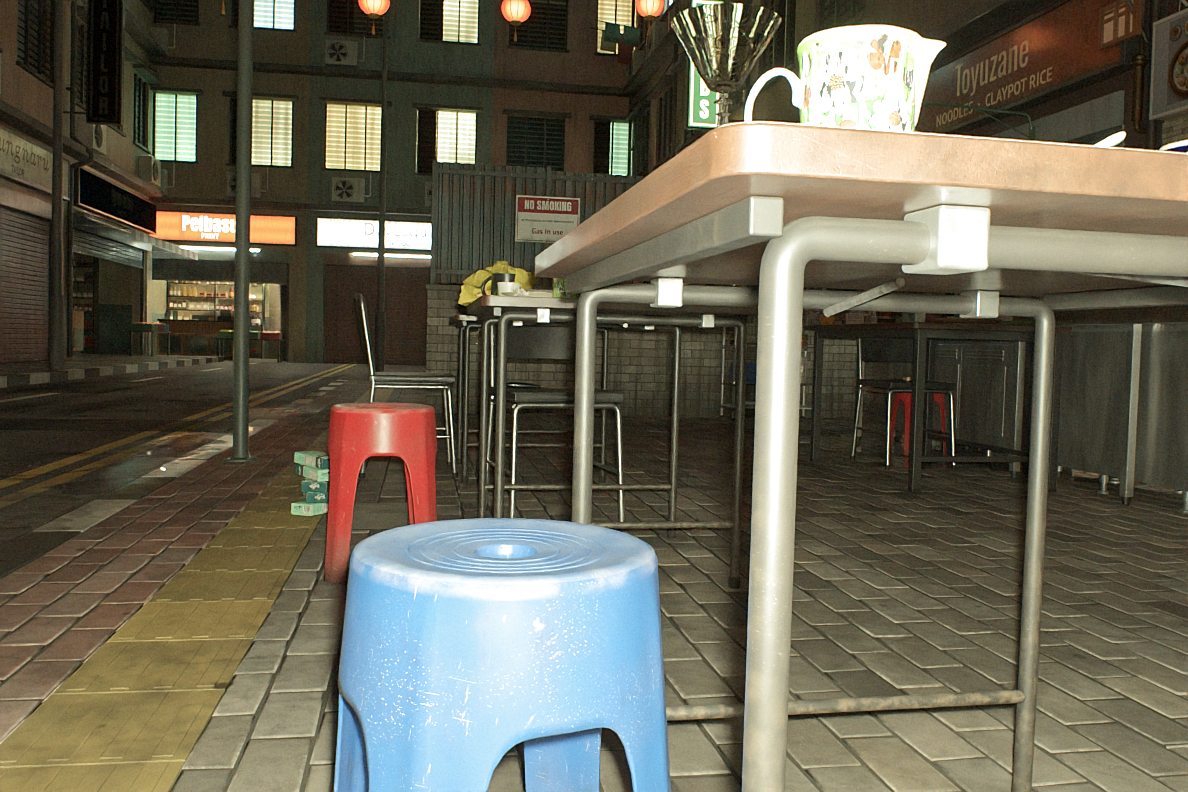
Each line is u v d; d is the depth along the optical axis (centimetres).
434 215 817.8
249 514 339.9
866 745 155.0
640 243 79.1
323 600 232.6
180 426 646.9
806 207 56.3
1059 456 464.0
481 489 306.0
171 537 298.6
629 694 78.9
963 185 47.8
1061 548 316.8
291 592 239.0
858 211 57.4
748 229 52.2
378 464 484.4
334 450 251.9
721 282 125.2
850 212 57.9
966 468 528.8
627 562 81.7
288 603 229.2
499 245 834.1
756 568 54.1
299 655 191.5
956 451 617.4
